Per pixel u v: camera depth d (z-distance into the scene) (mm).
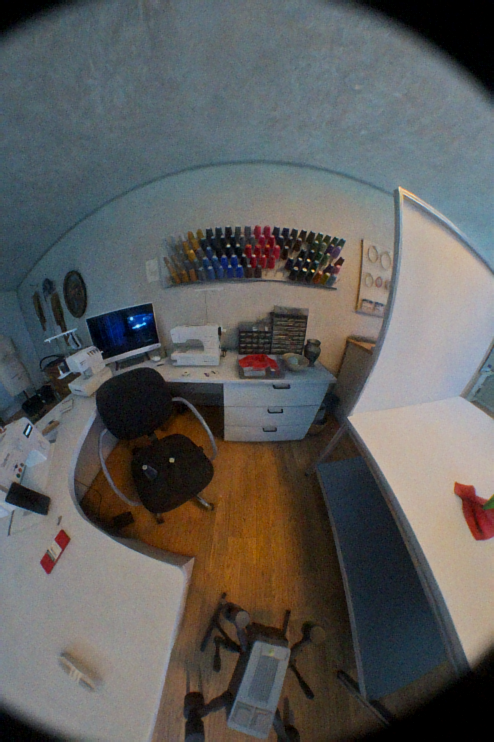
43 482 268
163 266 1074
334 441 613
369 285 772
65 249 972
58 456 388
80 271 1130
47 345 1838
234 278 1058
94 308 1364
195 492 585
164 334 1426
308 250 799
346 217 553
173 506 516
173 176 611
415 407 403
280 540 495
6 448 182
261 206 706
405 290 223
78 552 133
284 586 252
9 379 875
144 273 1130
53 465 345
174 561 324
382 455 304
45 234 676
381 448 329
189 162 493
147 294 1235
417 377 349
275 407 982
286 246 778
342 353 1194
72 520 201
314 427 1104
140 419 770
